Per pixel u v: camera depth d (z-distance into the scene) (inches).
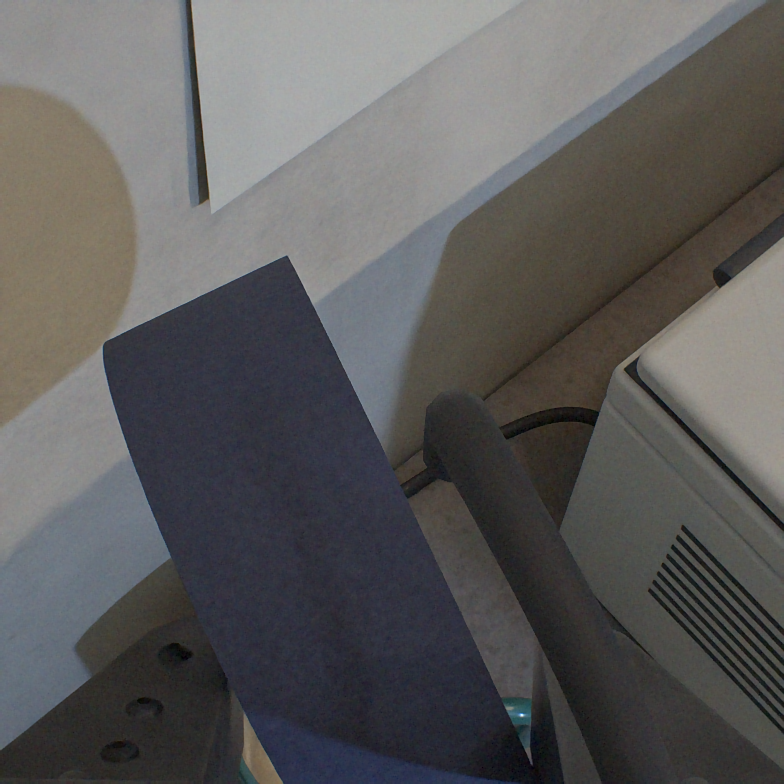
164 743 9.79
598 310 28.63
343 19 15.32
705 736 9.94
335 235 19.00
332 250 19.25
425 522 26.63
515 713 22.20
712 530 20.79
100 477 19.41
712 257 28.89
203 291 17.73
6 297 15.02
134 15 13.19
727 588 21.45
